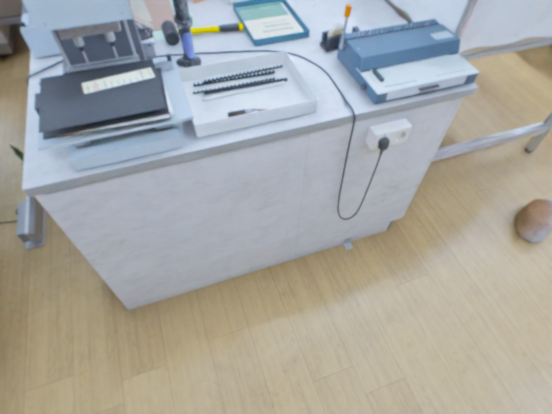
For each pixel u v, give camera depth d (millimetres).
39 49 1326
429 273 1873
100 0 891
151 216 1268
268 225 1570
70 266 1852
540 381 1579
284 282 1826
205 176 1207
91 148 1016
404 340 1670
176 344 1637
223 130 1134
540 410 1513
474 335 1690
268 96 1247
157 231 1343
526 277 1872
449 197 2173
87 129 931
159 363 1588
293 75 1318
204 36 1472
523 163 2354
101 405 1488
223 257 1648
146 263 1478
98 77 1029
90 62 1038
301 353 1626
